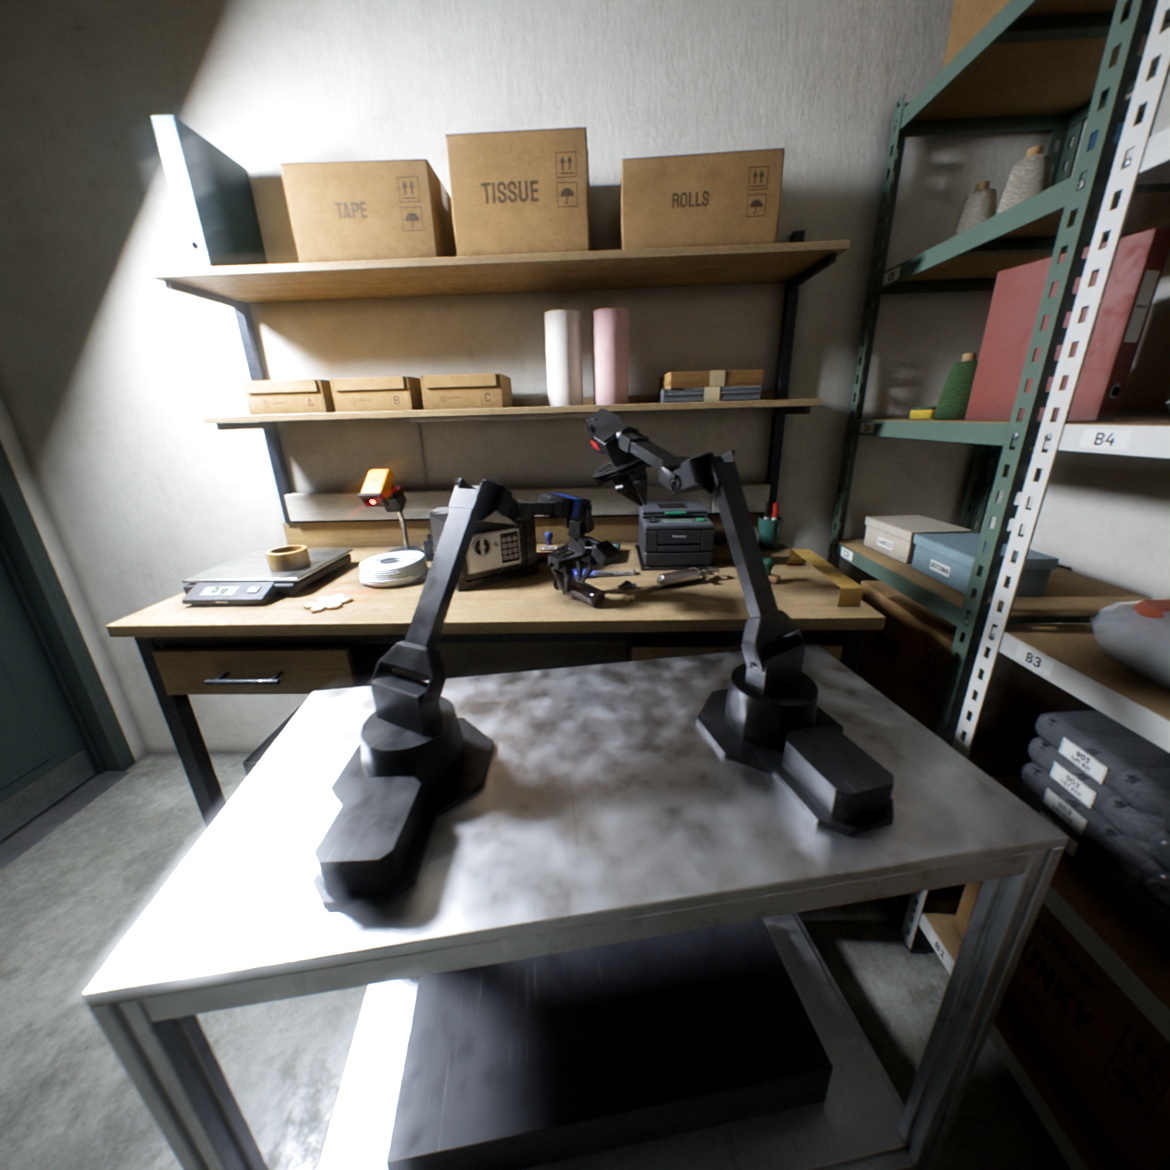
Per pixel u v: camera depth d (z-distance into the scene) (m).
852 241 1.289
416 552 1.302
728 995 0.879
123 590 1.710
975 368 1.076
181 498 1.589
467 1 1.153
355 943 0.440
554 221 1.070
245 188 1.250
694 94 1.197
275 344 1.422
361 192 1.064
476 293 1.344
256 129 1.250
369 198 1.067
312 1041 1.027
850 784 0.540
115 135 1.264
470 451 1.508
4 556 1.545
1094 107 0.702
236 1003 0.436
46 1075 0.985
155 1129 0.905
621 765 0.653
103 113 1.249
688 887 0.483
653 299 1.351
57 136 1.269
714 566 1.273
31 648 1.629
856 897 0.512
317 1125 0.904
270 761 0.680
